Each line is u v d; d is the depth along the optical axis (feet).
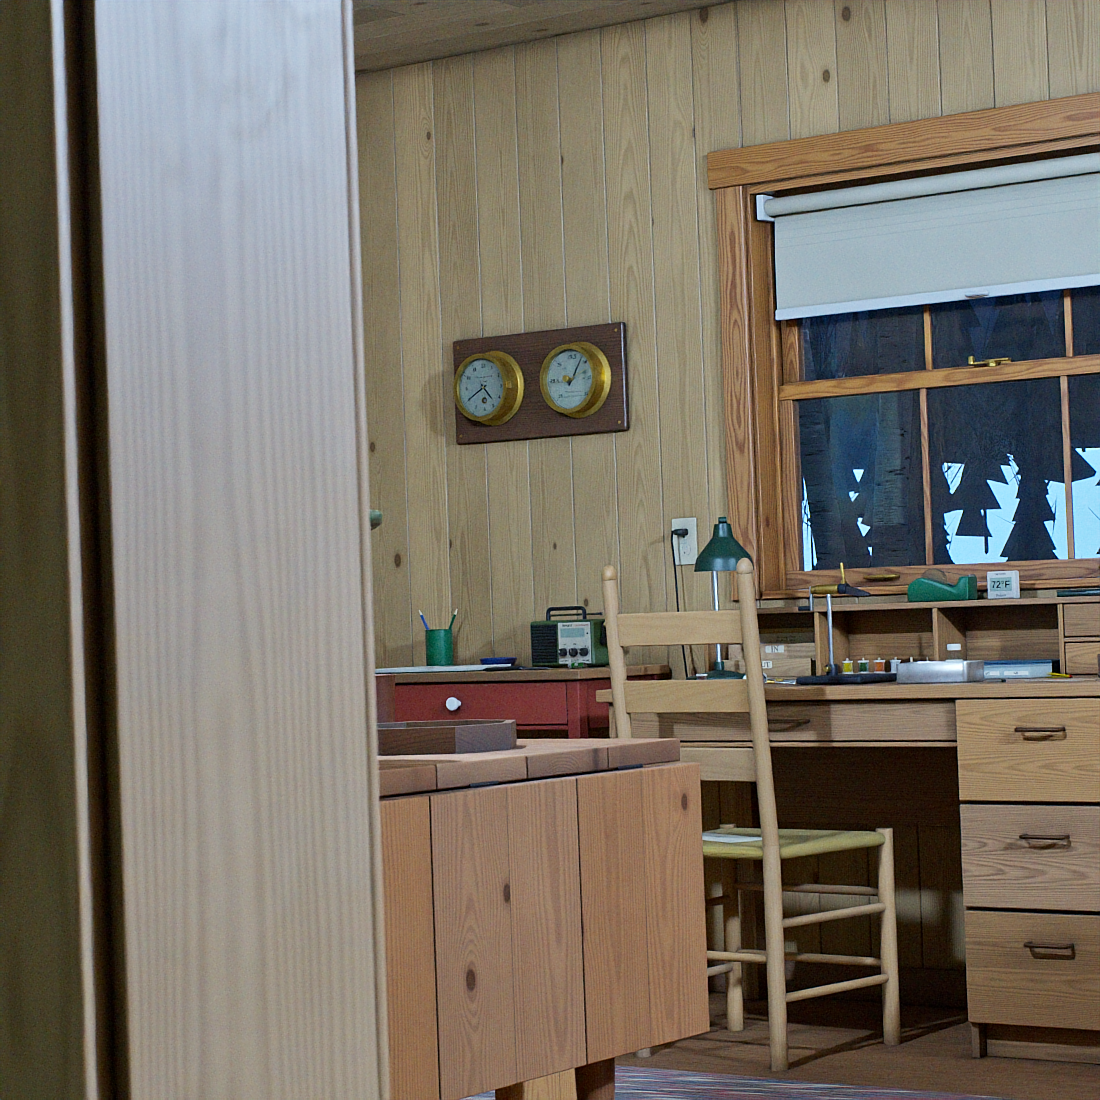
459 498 22.872
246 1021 2.876
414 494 23.164
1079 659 18.885
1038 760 17.464
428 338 23.072
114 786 2.745
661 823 12.060
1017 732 17.552
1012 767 17.574
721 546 19.423
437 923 10.727
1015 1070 17.282
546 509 22.329
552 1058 11.312
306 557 2.989
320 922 2.980
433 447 23.040
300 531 2.983
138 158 2.802
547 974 11.310
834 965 20.668
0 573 2.774
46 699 2.736
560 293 22.243
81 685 2.729
